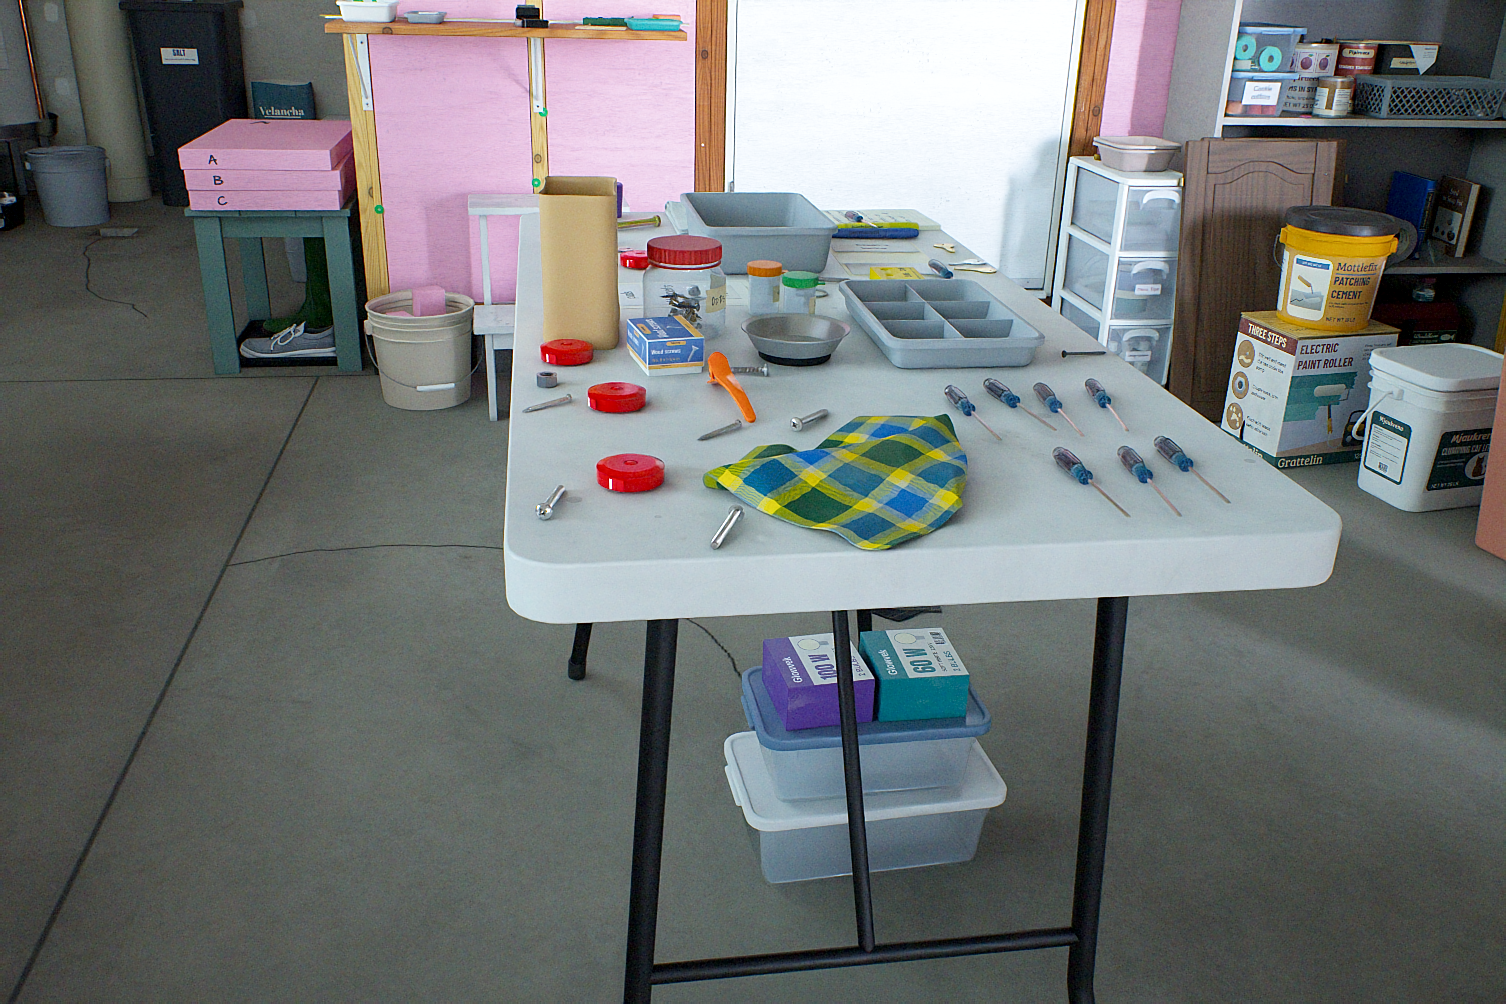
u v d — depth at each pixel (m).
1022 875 1.726
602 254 1.259
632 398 1.122
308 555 2.545
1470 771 1.982
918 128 3.566
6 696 2.049
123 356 3.681
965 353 1.268
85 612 2.307
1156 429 1.130
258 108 5.773
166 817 1.783
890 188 3.620
